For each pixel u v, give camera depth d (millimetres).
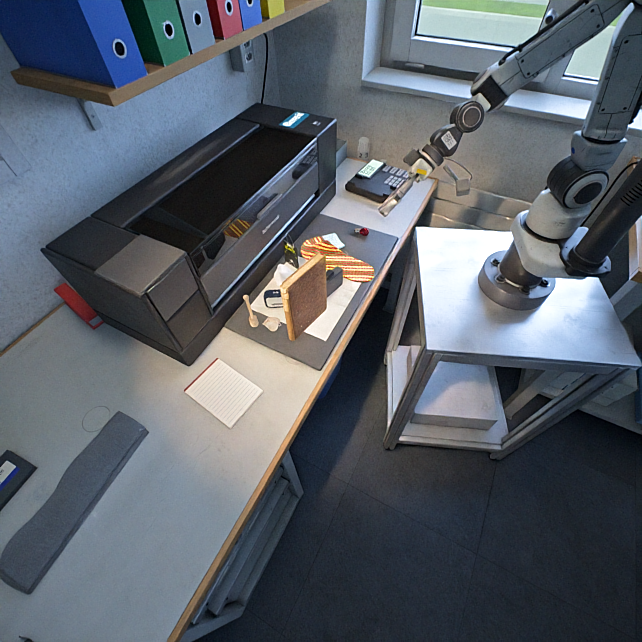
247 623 1083
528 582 1130
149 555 584
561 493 1288
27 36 601
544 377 1183
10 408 750
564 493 1288
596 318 801
